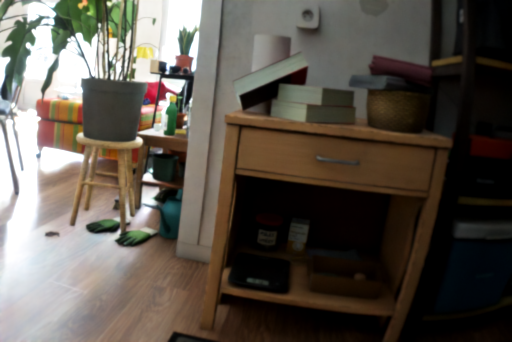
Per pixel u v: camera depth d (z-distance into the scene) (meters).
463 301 0.933
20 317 1.097
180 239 1.615
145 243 1.743
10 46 1.421
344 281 1.055
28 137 4.004
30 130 4.402
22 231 1.734
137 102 1.852
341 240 1.409
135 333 1.086
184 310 1.228
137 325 1.127
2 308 1.128
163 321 1.158
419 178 0.915
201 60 1.555
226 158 1.081
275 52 1.216
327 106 1.057
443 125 1.278
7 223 1.802
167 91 3.680
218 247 1.098
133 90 1.808
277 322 1.168
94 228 1.823
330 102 1.055
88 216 2.011
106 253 1.608
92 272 1.436
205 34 1.545
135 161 2.862
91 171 2.045
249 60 1.507
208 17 1.538
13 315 1.101
